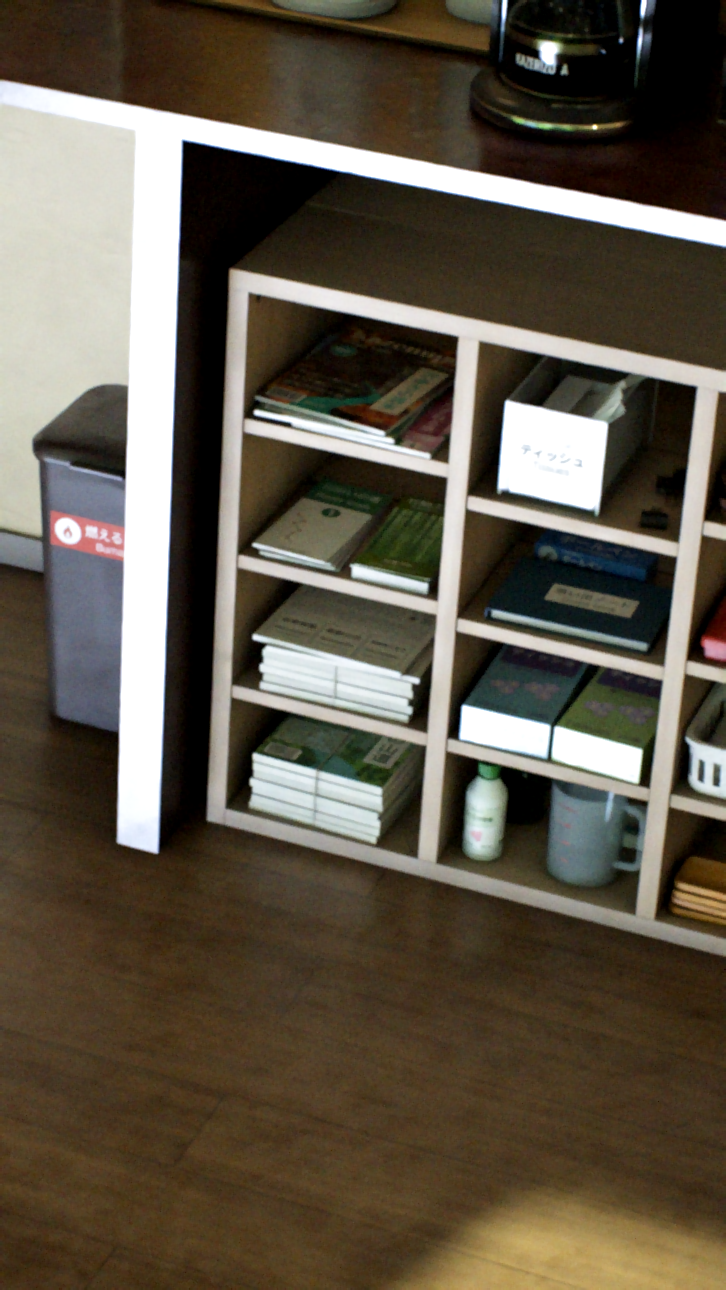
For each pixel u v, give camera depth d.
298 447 4.250
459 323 3.859
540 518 3.938
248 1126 3.758
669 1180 3.715
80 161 4.567
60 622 4.440
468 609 4.064
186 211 3.838
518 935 4.126
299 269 3.950
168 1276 3.523
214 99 3.812
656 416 4.188
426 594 4.056
